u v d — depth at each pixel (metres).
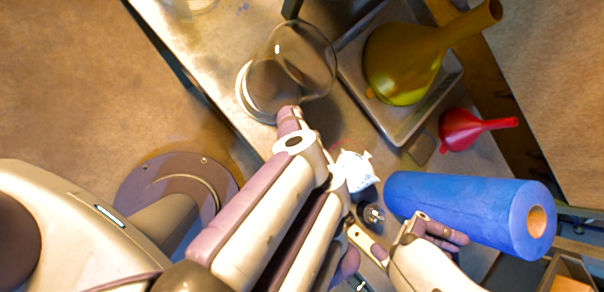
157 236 0.505
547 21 0.375
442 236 0.240
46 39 0.890
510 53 0.442
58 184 0.316
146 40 1.009
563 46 0.381
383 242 0.478
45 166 0.880
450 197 0.329
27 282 0.274
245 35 0.387
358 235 0.441
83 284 0.292
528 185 0.267
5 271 0.246
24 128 0.862
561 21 0.364
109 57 0.960
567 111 0.435
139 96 0.994
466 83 1.744
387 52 0.430
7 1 0.854
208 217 0.954
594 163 0.458
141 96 0.997
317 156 0.072
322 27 0.440
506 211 0.259
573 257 0.587
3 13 0.849
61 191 0.306
